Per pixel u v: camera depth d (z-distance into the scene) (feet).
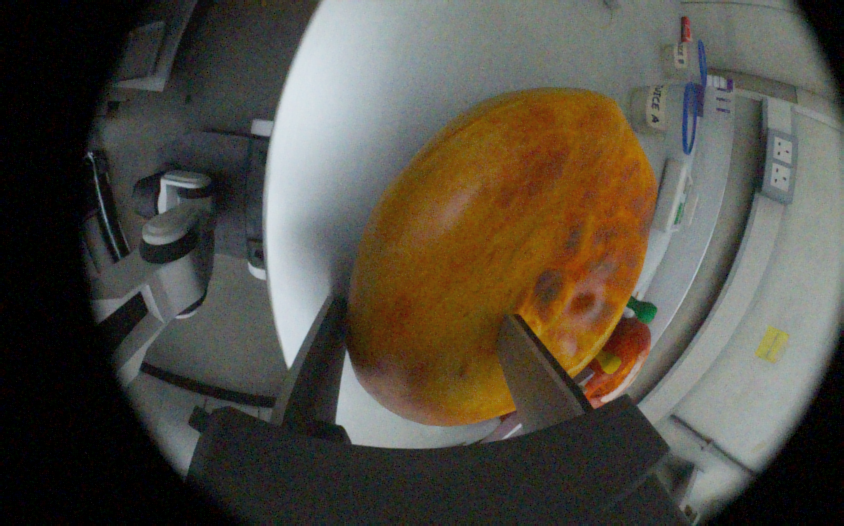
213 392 1.828
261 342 2.634
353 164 0.228
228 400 1.991
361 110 0.212
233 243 1.733
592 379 0.900
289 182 0.196
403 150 0.251
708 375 0.780
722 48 0.677
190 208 0.717
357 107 0.208
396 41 0.198
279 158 0.182
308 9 1.617
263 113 1.893
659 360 1.208
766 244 0.606
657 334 1.244
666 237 1.181
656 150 0.625
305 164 0.200
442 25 0.212
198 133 1.144
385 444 0.488
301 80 0.166
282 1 1.355
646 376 1.249
